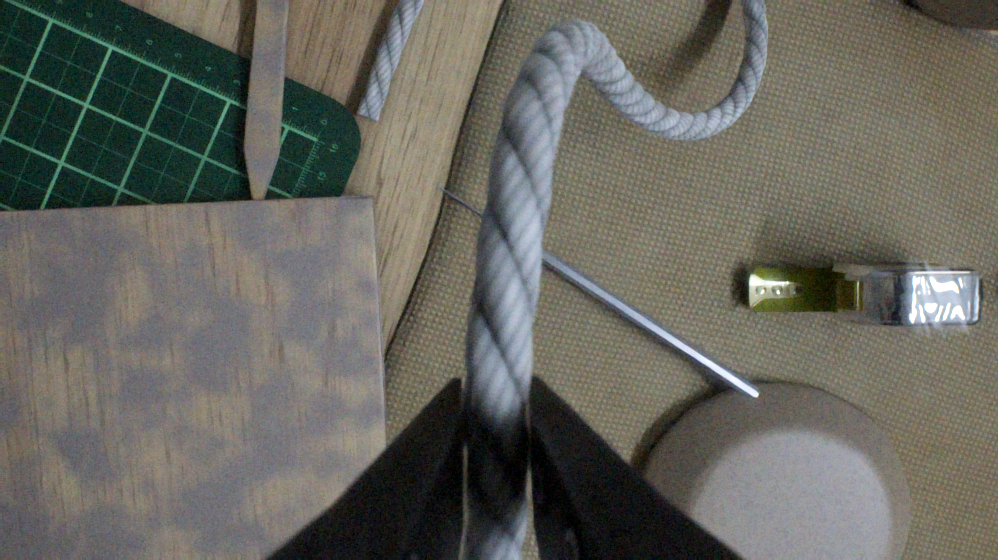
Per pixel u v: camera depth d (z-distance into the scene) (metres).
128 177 0.335
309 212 0.331
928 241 0.372
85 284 0.325
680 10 0.352
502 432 0.113
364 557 0.080
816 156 0.364
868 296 0.326
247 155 0.332
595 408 0.363
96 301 0.326
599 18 0.348
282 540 0.340
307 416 0.337
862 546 0.354
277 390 0.335
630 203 0.357
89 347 0.327
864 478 0.352
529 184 0.116
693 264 0.362
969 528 0.384
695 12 0.353
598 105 0.353
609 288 0.360
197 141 0.337
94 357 0.327
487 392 0.111
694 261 0.362
